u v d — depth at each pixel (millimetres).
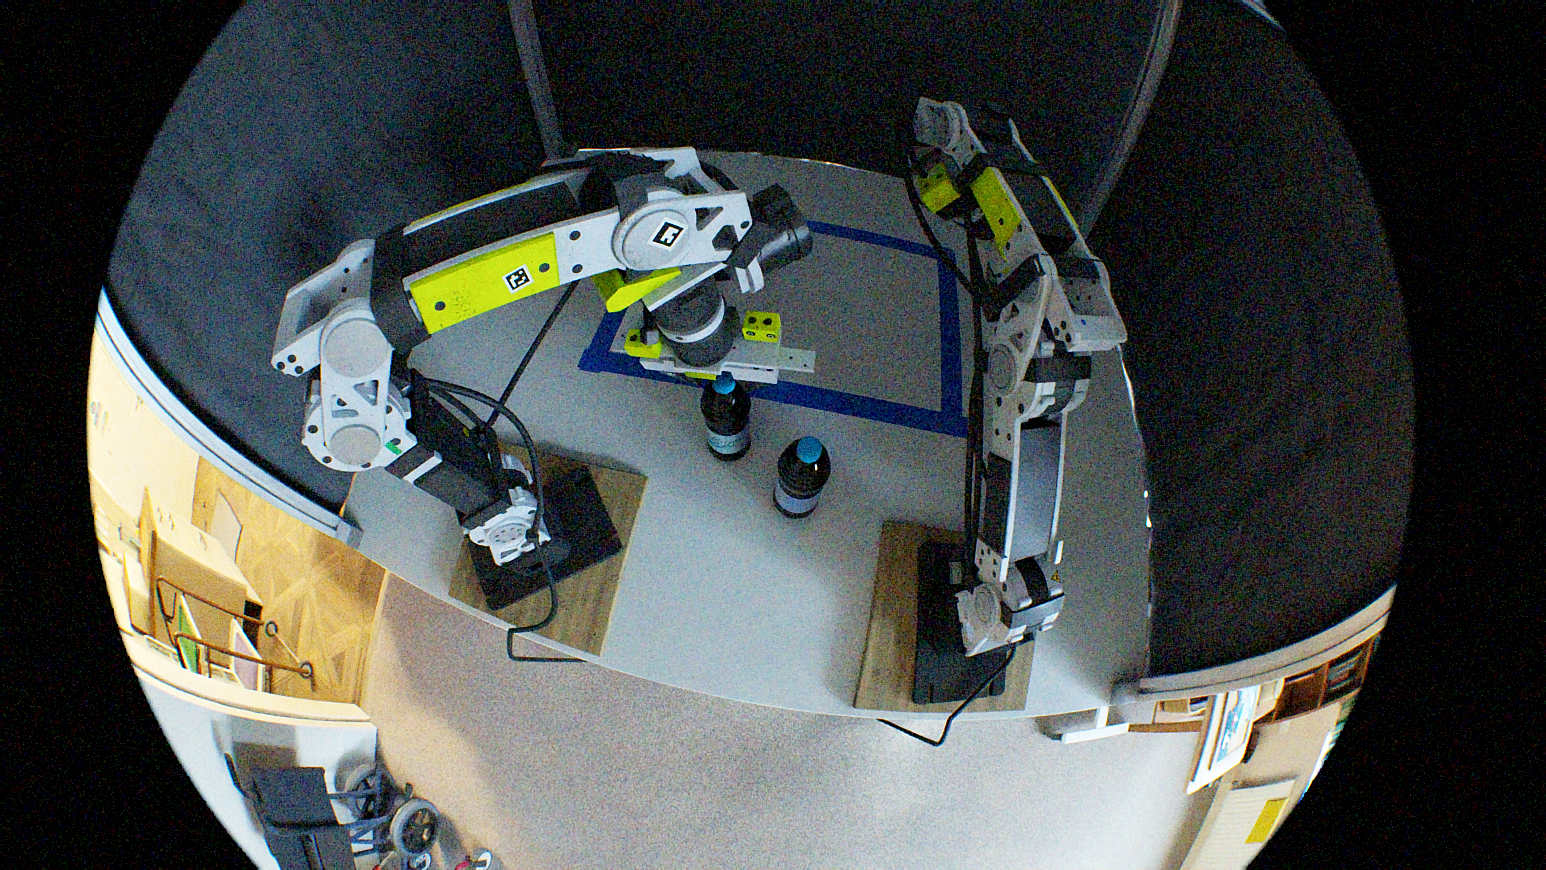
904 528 584
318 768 486
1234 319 386
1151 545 560
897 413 676
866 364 714
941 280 802
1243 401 368
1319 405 193
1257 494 317
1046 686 484
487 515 381
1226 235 373
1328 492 160
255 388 362
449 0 417
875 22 620
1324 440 180
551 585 460
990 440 656
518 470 448
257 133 198
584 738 1112
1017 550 379
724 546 590
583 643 514
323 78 271
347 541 530
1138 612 515
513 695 1156
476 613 534
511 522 419
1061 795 932
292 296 169
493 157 810
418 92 502
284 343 149
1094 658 492
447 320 215
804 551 587
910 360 718
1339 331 135
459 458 333
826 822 994
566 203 236
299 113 265
